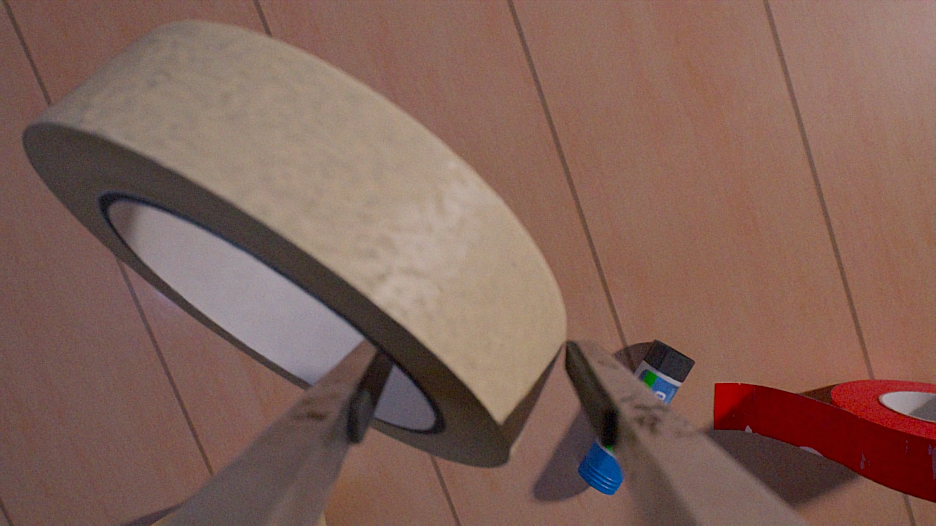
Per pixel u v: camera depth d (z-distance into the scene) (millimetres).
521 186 325
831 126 319
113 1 314
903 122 319
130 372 341
